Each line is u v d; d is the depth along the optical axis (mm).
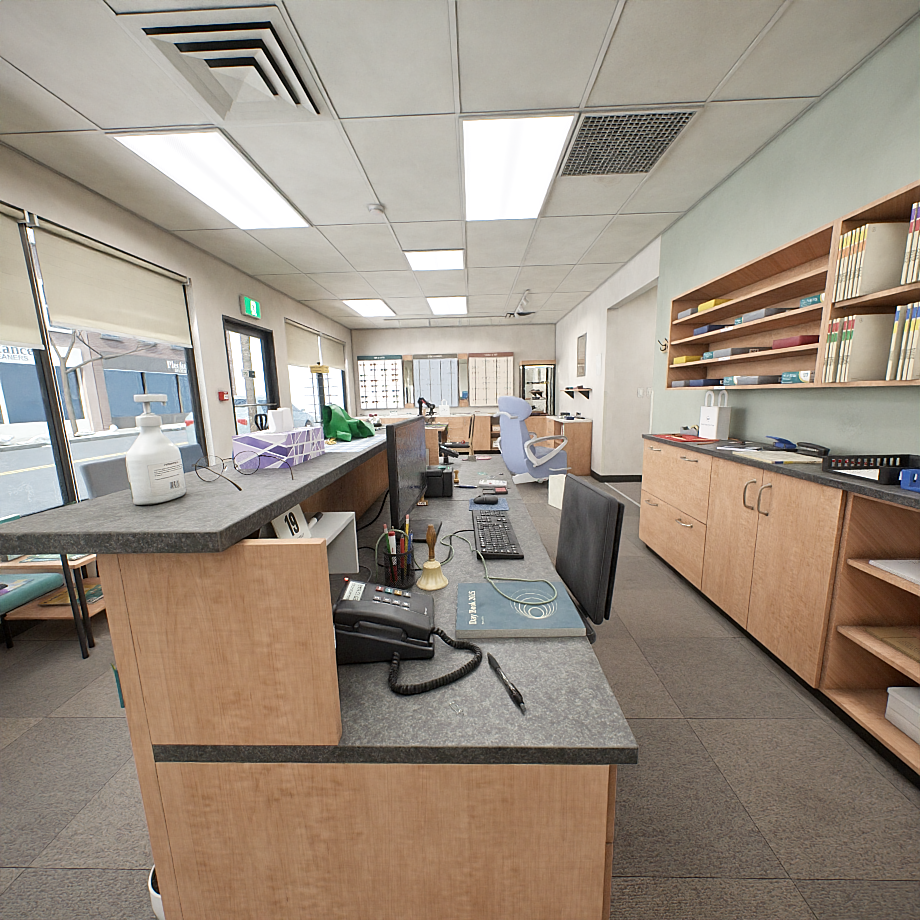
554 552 3062
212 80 1699
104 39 1519
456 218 3134
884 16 1501
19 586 1679
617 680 1693
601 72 1733
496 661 708
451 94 1839
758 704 1547
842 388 1836
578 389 5667
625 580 2583
